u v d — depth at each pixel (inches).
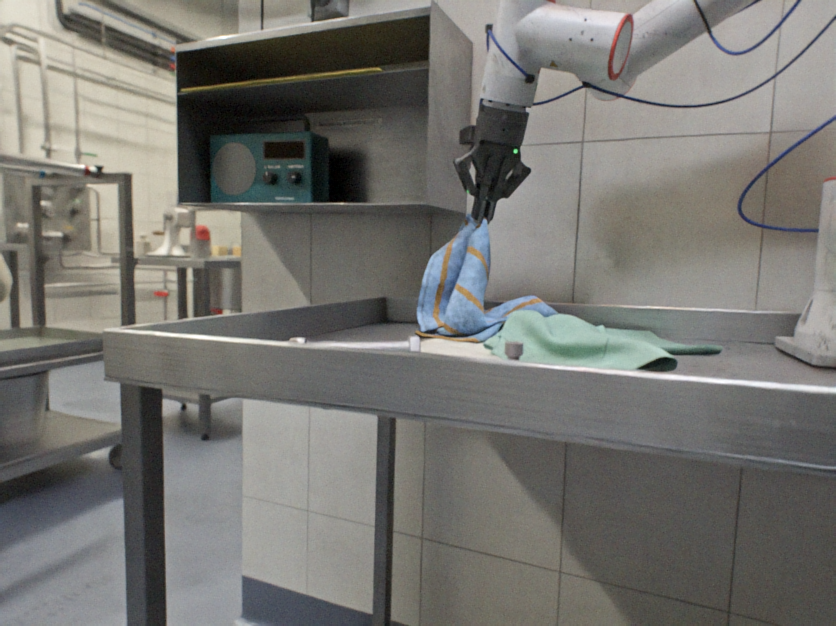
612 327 38.61
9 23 145.21
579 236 41.11
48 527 74.26
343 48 42.41
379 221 47.36
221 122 49.03
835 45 34.49
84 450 86.07
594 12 29.23
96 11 177.62
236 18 231.70
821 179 35.21
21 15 159.39
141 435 23.63
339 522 51.38
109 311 188.29
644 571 41.27
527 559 44.67
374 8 45.97
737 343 35.21
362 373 18.74
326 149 46.16
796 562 37.43
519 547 44.85
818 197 35.34
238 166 46.20
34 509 79.18
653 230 39.18
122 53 186.34
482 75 42.96
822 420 13.79
